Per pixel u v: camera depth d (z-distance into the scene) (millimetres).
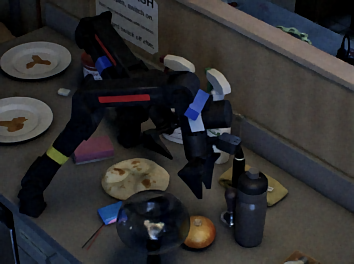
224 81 2269
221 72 2447
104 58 2428
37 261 2360
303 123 2277
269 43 2244
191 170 1913
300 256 2085
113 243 2140
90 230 2178
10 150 2443
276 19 3107
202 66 2501
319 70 2147
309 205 2262
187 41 2506
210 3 2406
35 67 2793
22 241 2383
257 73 2334
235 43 2352
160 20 2562
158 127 2212
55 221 2203
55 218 2213
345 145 2192
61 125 2543
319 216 2227
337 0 5009
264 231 2180
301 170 2323
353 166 2200
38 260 2352
